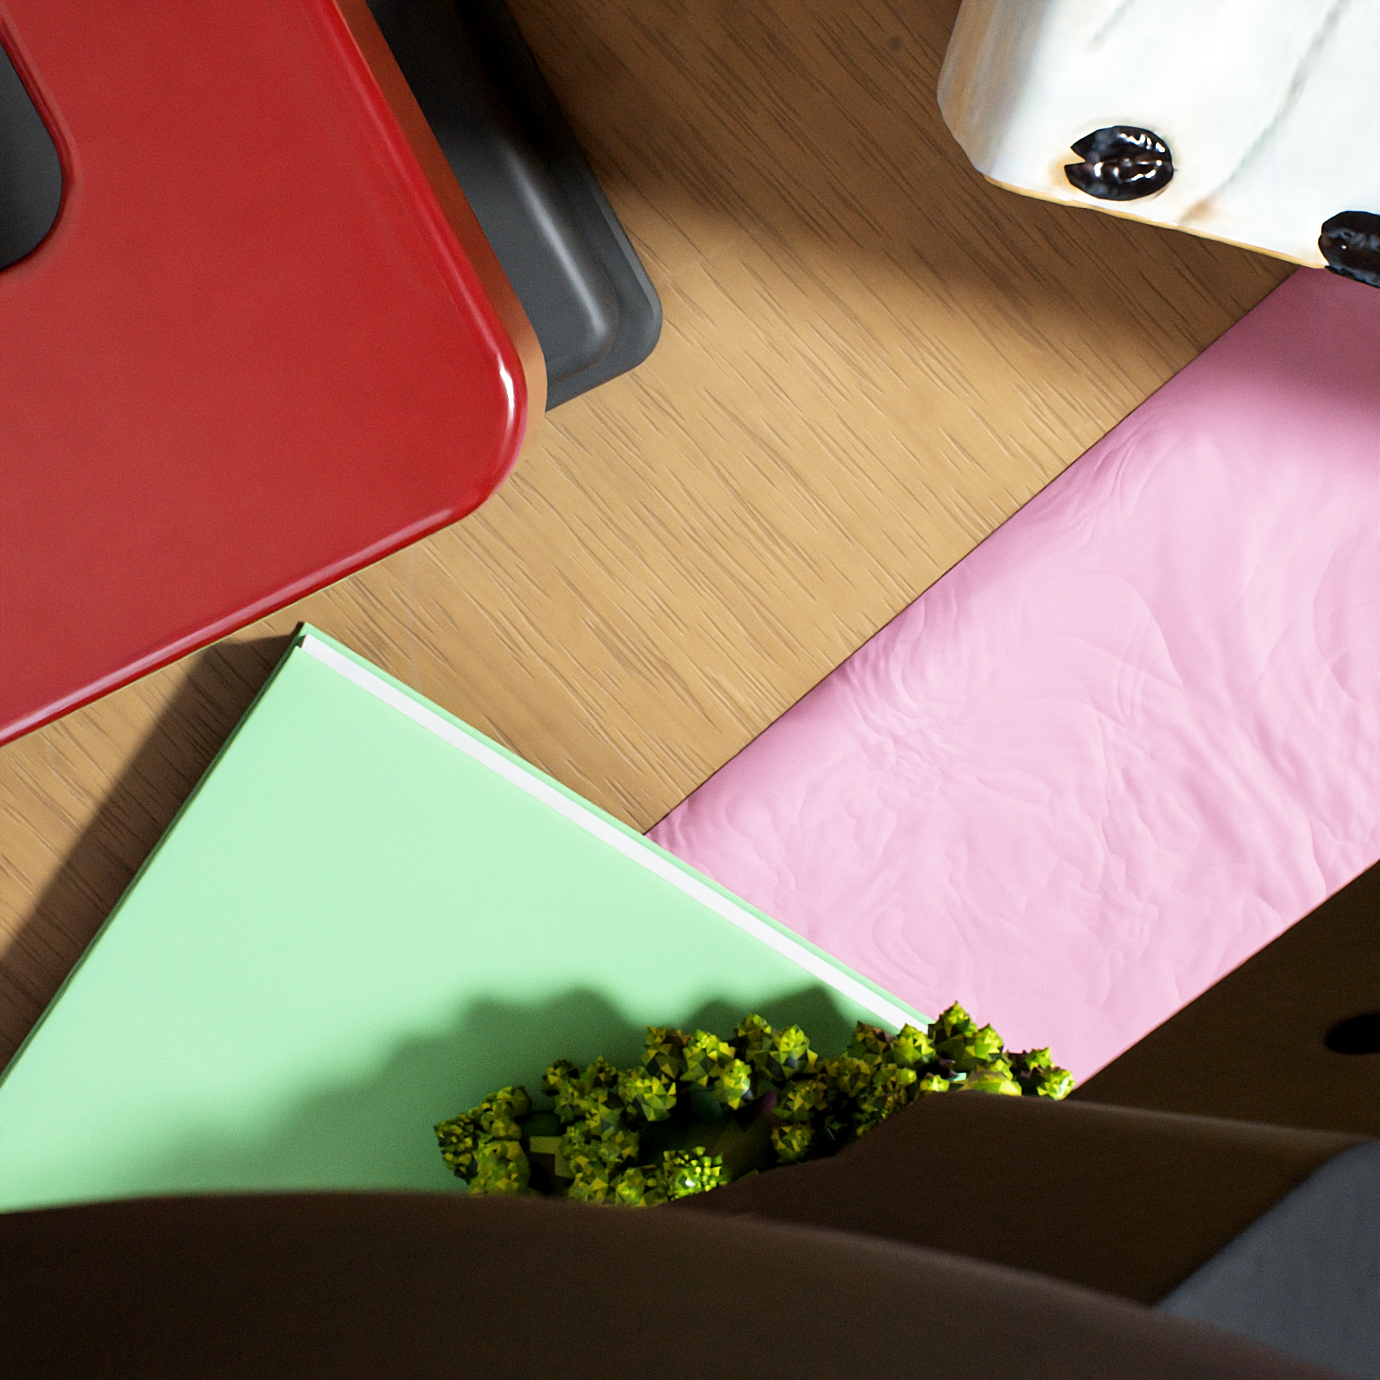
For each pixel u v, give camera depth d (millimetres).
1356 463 436
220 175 353
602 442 438
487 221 416
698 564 441
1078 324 432
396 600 444
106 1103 452
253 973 447
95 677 363
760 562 441
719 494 439
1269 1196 88
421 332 355
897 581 441
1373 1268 91
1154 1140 92
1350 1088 99
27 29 352
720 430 437
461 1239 54
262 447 358
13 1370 51
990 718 446
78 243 356
